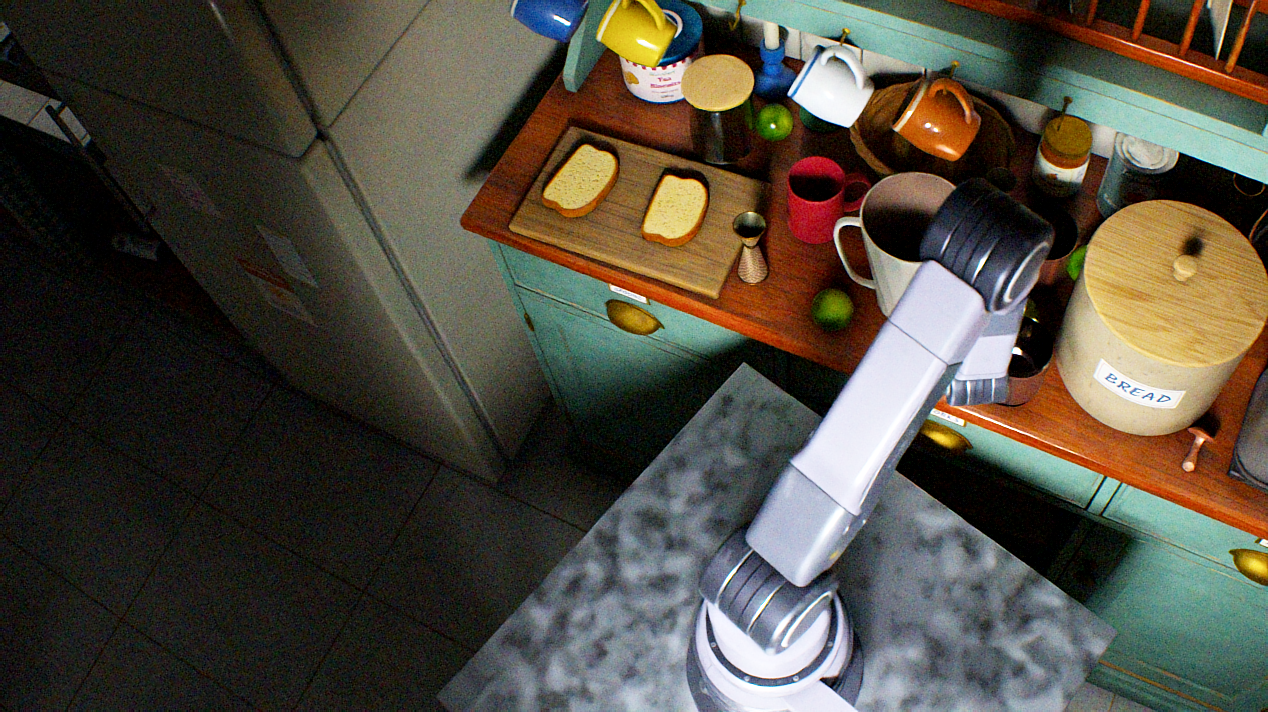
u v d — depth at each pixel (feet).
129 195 6.709
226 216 5.815
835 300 4.781
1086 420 4.558
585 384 6.832
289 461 8.352
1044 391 4.647
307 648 7.622
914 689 4.136
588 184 5.344
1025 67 3.822
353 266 5.497
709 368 5.723
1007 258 2.624
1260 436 4.023
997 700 4.070
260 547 8.040
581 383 6.845
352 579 7.829
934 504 4.475
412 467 8.191
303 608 7.769
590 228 5.281
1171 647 5.846
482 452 7.462
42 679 7.740
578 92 5.786
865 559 4.407
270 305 6.846
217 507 8.245
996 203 2.690
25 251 9.801
